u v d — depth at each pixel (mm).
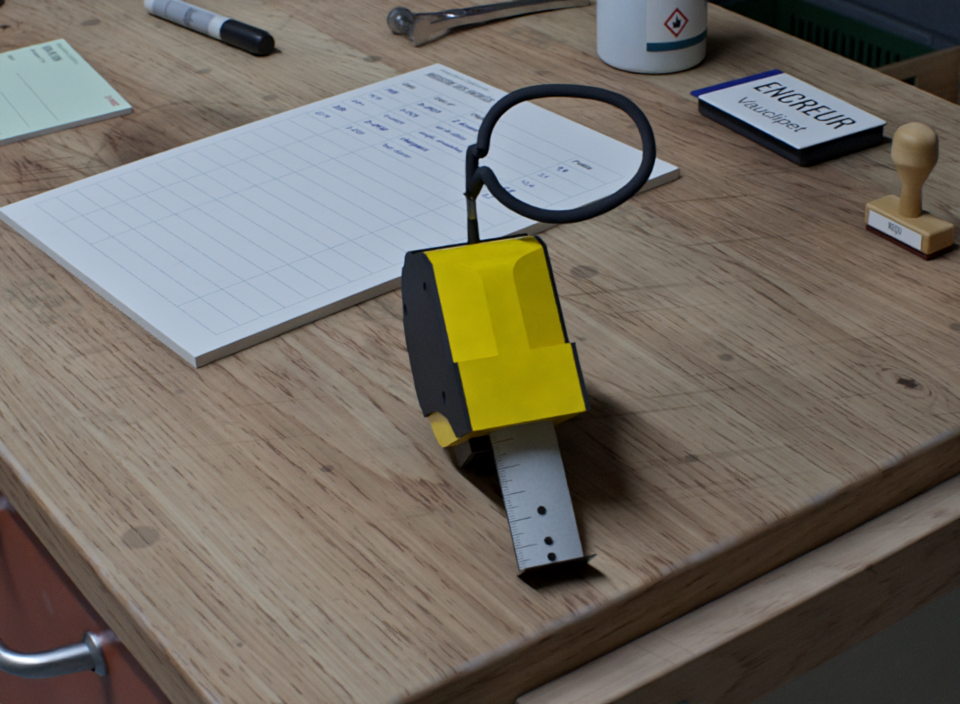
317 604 646
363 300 841
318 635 631
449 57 1114
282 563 668
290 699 601
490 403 655
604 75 1080
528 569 643
